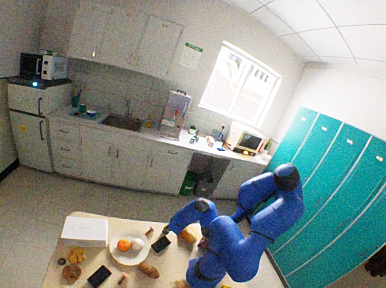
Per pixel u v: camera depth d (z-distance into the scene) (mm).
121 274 454
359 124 1197
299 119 1575
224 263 381
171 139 1622
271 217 410
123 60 1240
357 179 864
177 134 1786
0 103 747
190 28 1475
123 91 1657
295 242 1251
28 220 808
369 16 507
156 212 1658
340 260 774
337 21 803
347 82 1344
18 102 867
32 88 876
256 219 433
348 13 635
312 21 1022
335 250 852
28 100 906
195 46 1602
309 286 905
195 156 2383
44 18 881
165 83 1747
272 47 1786
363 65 1081
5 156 926
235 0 1280
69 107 1370
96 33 1025
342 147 1045
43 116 1054
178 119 1705
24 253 585
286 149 1697
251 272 330
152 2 1213
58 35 1066
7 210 723
